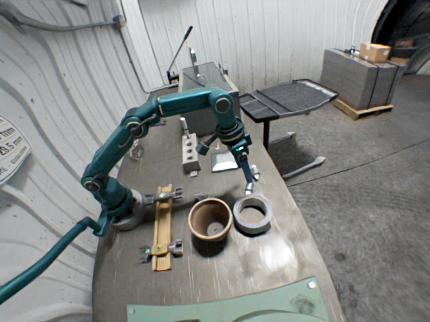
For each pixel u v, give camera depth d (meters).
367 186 1.319
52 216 0.373
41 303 0.244
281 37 2.138
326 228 1.174
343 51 1.959
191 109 0.355
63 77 0.469
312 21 1.955
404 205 1.053
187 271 0.412
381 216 1.086
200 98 0.344
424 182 1.120
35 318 0.228
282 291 0.319
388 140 1.630
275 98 1.265
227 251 0.434
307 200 1.379
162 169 0.713
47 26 0.343
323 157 1.573
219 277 0.390
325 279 0.330
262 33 2.085
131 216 0.512
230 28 2.004
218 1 1.732
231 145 0.379
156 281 0.401
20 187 0.268
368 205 1.195
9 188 0.233
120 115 0.954
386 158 1.465
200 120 0.771
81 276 0.398
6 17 0.280
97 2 0.666
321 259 0.367
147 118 0.333
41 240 0.292
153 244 0.460
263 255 0.409
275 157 1.805
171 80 1.434
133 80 1.243
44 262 0.211
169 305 0.335
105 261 0.455
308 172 1.581
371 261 0.881
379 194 1.226
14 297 0.222
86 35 0.616
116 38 0.986
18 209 0.250
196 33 1.998
